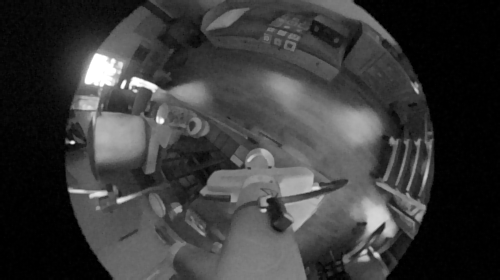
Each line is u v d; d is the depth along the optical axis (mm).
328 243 1042
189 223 431
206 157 367
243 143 341
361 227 869
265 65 1072
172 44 1043
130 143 276
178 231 377
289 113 1078
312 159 1061
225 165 329
